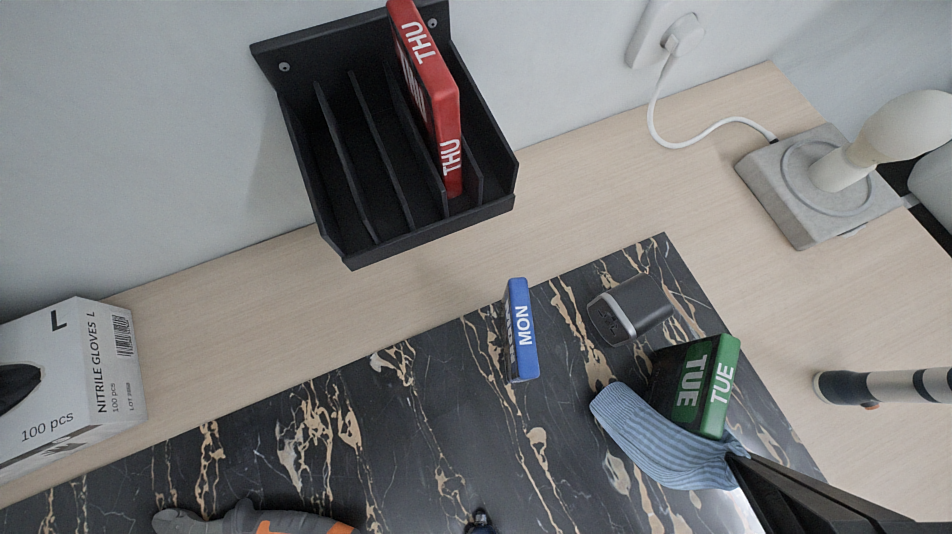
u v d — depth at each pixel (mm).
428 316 434
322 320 432
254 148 338
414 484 373
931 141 354
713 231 475
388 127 341
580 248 465
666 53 429
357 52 284
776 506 238
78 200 313
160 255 416
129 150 292
